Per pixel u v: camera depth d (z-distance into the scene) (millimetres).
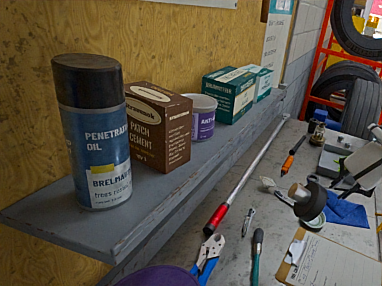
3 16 288
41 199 368
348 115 2090
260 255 829
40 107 353
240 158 1280
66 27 356
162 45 543
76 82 288
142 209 391
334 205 1100
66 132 318
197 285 569
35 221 338
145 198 411
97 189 355
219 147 585
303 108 3288
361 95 2149
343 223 1038
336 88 3203
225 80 659
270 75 919
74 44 372
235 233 882
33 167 367
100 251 323
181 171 486
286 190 1142
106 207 374
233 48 872
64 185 399
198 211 931
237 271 766
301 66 2474
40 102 351
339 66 3413
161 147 446
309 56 2790
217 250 791
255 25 1001
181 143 476
